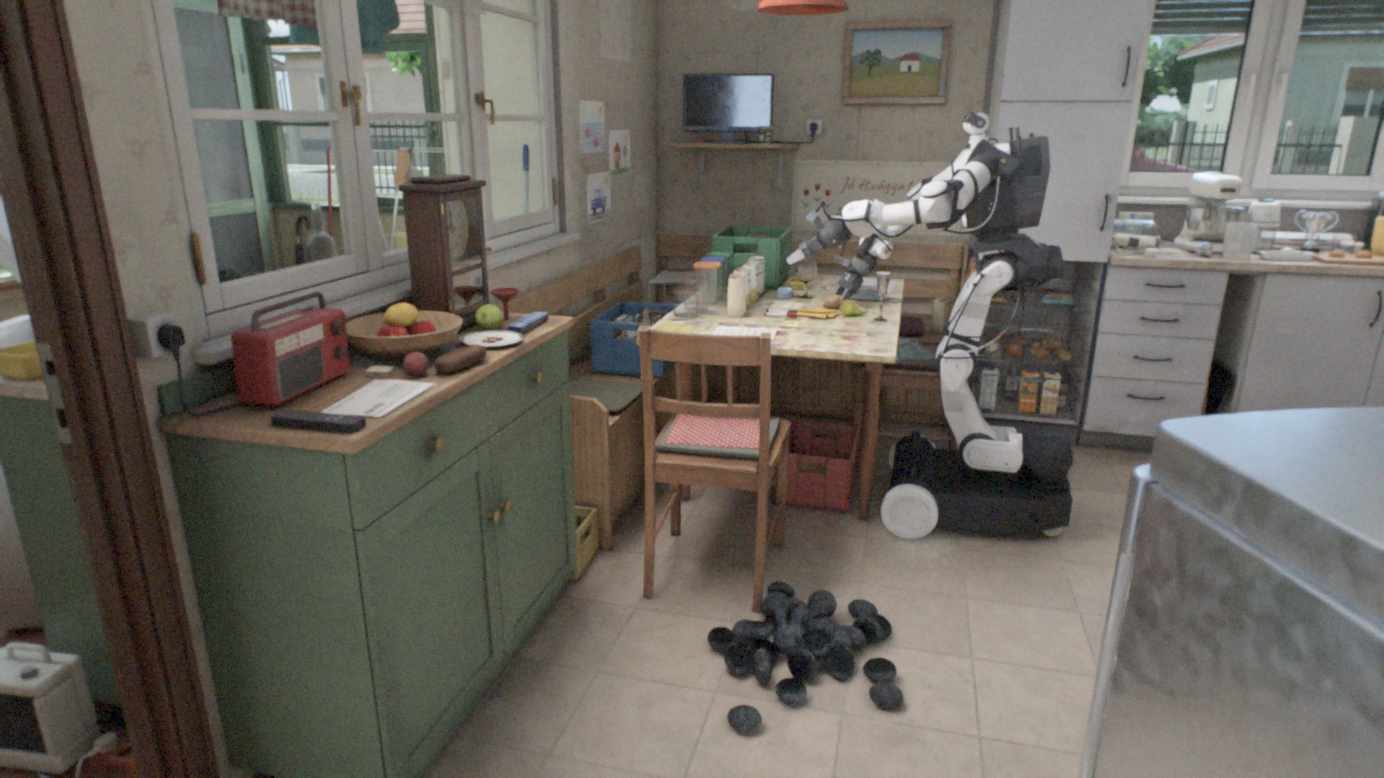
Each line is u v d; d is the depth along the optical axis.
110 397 1.504
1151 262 3.574
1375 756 0.990
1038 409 4.004
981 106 4.107
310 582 1.647
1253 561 1.167
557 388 2.430
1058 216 3.641
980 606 2.643
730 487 2.552
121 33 1.481
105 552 1.593
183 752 1.737
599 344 3.403
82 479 1.552
